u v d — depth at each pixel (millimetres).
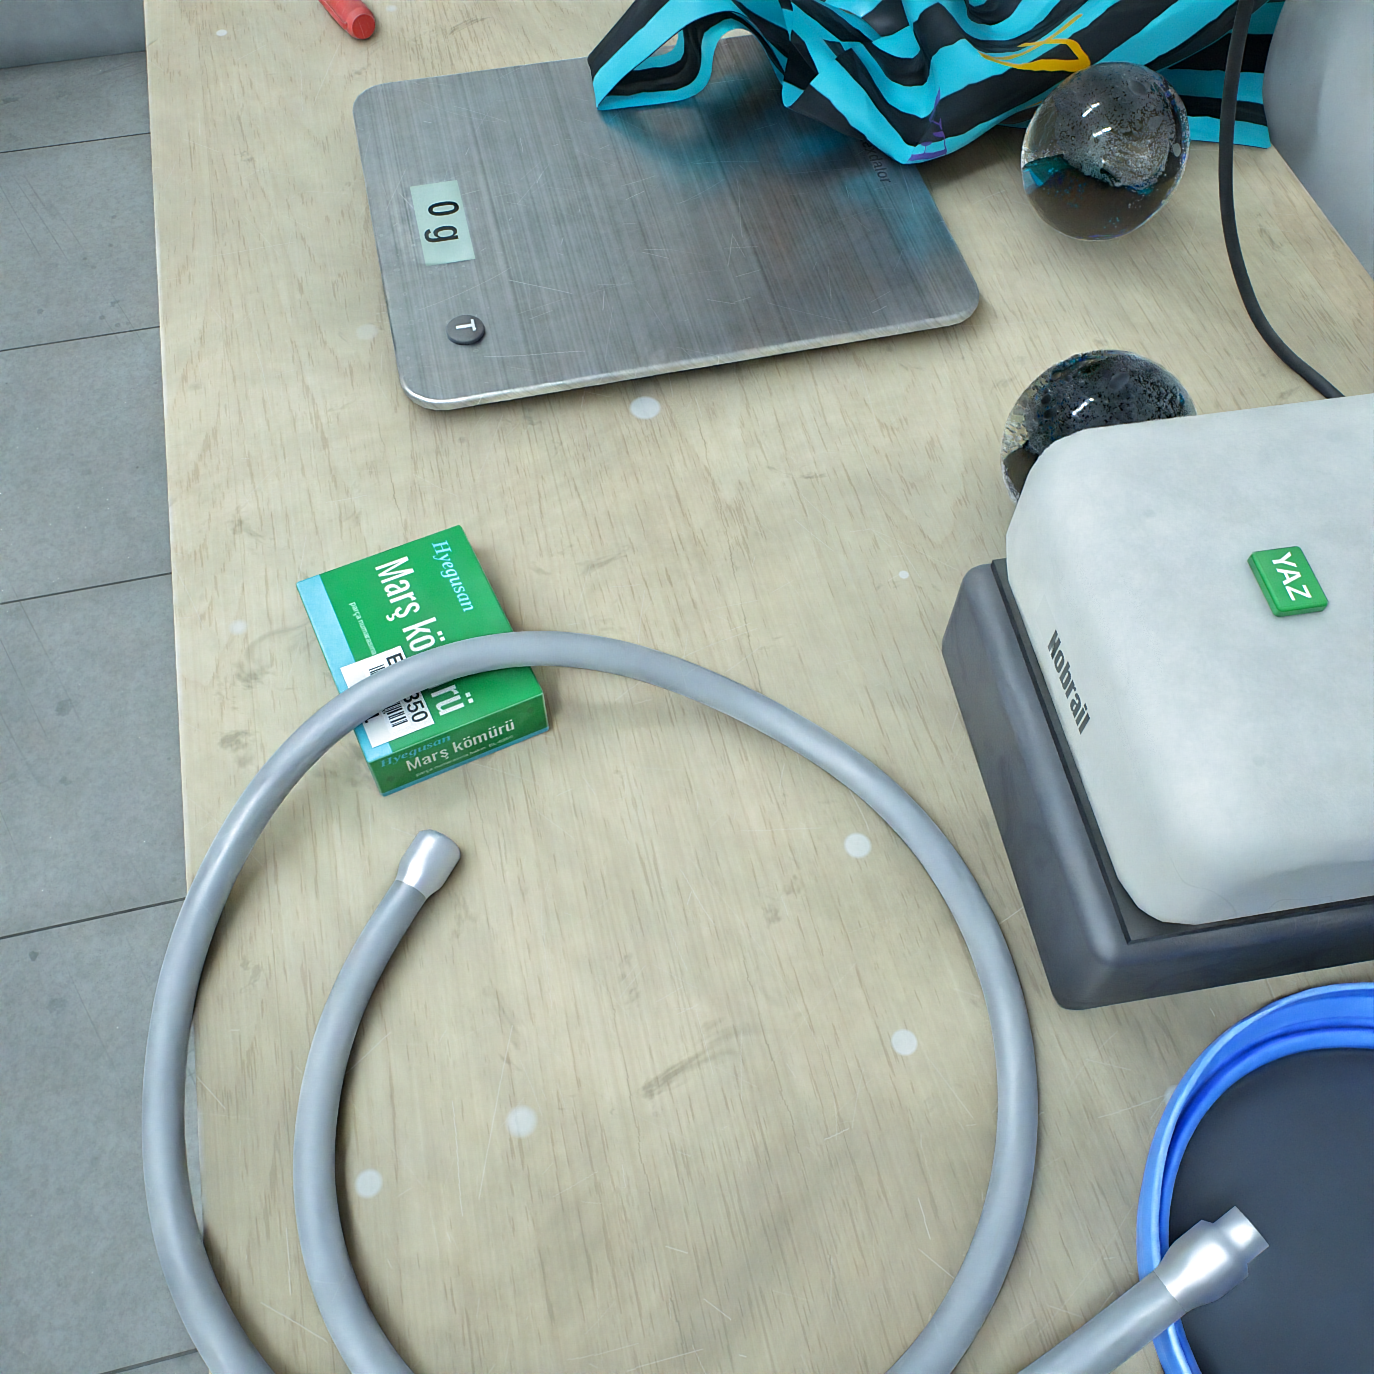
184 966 445
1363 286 648
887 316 606
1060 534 404
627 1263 409
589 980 457
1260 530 389
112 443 1729
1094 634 388
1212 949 410
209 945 461
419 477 575
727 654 529
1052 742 441
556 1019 449
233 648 526
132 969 1356
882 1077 441
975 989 457
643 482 575
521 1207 417
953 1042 447
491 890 474
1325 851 350
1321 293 645
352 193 673
